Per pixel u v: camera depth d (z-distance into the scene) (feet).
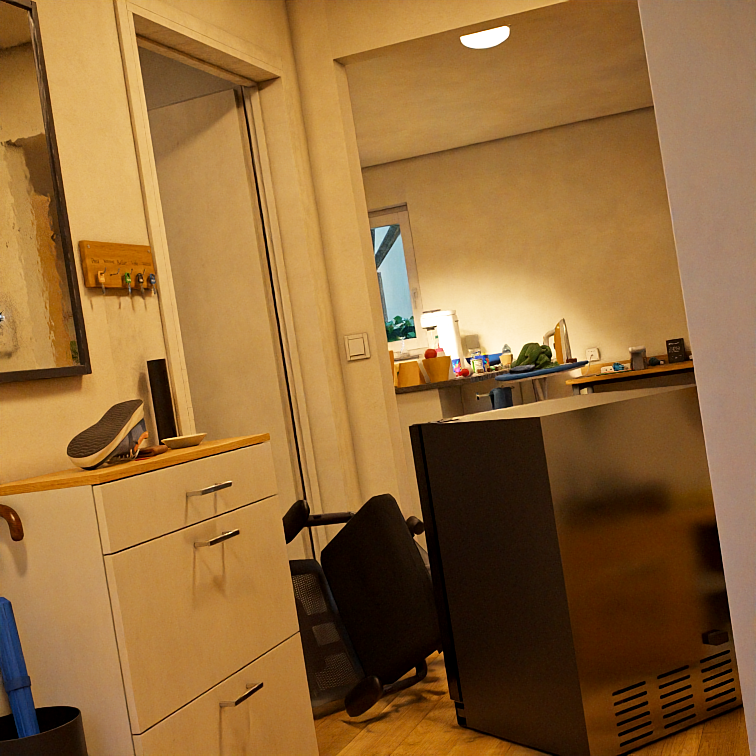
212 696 8.054
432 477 10.509
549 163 26.321
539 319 26.610
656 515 9.659
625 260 25.894
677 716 9.628
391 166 27.553
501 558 9.788
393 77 19.504
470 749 10.056
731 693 9.961
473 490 9.999
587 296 26.219
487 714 10.274
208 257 13.471
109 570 7.182
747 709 3.189
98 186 9.317
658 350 25.774
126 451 8.109
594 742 9.163
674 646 9.663
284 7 13.535
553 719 9.478
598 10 17.308
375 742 10.645
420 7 13.071
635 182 25.720
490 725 10.257
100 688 7.251
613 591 9.367
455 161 27.036
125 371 9.314
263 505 9.195
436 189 27.226
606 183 25.929
